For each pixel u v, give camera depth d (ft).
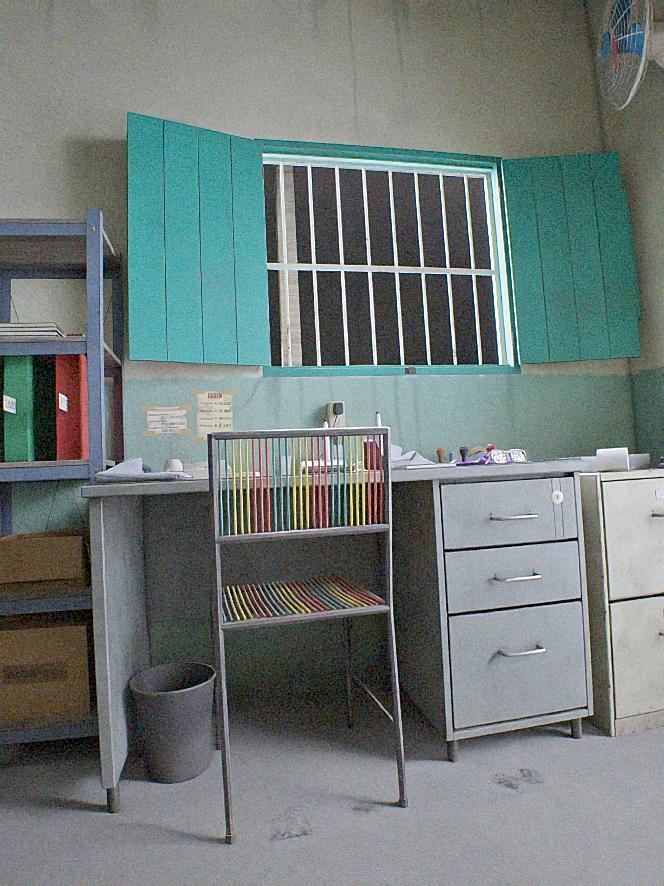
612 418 6.983
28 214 5.772
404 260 13.452
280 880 3.078
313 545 5.941
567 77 7.257
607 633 4.573
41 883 3.072
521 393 6.751
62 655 4.610
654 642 4.651
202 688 4.310
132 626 4.755
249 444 6.061
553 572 4.506
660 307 6.494
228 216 5.967
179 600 5.630
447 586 4.319
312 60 6.540
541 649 4.310
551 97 7.177
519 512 4.484
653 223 6.517
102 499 3.883
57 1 5.986
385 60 6.733
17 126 5.809
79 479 5.659
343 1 6.684
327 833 3.503
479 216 13.949
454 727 4.250
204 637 5.819
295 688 5.965
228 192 5.989
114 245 5.928
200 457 5.948
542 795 3.772
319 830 3.539
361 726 5.067
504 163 6.815
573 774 4.008
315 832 3.519
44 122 5.869
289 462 5.731
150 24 6.181
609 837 3.255
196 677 4.783
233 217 5.994
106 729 3.764
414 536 4.847
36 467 4.619
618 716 4.534
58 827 3.633
